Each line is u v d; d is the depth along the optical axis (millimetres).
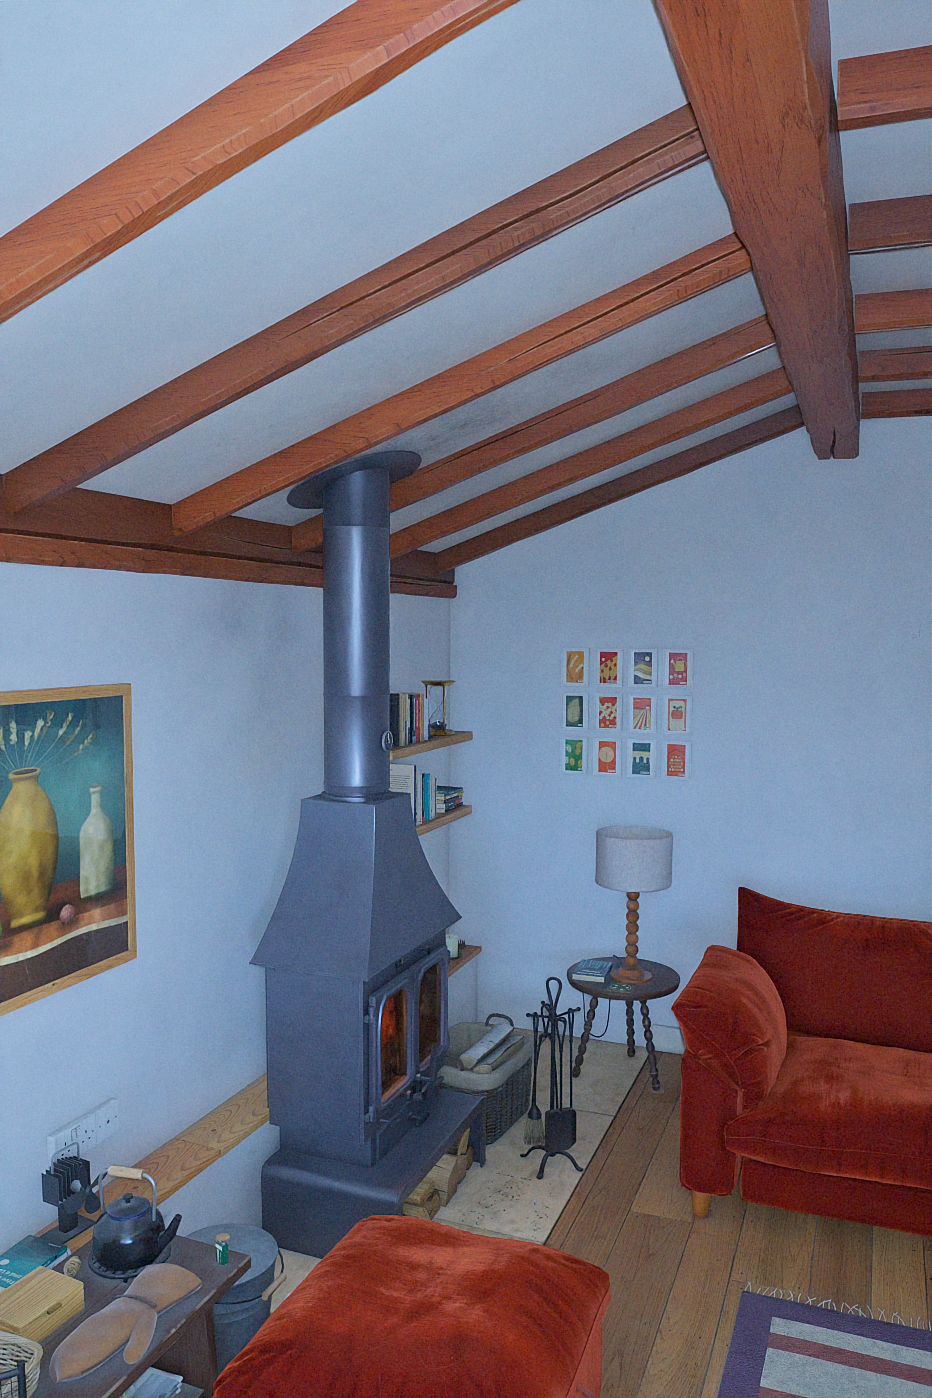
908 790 4044
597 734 4500
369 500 3034
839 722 4126
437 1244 2295
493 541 4391
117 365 1941
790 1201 3034
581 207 1753
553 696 4562
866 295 2698
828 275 1972
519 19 1350
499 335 2380
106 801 2603
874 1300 2754
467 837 4758
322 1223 2928
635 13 1408
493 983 4756
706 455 4041
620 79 1550
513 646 4616
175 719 2886
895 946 3532
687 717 4339
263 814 3321
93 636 2571
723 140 1428
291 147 1468
